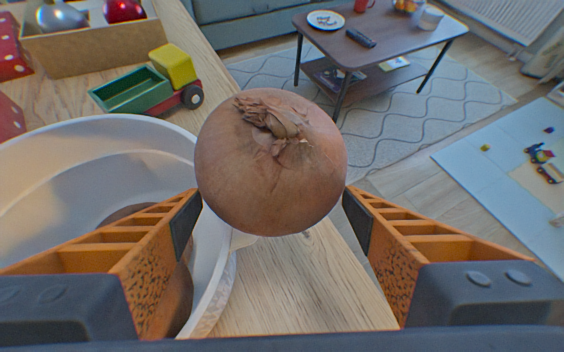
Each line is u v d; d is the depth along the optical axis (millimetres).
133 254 65
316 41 1200
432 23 1280
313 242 242
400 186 1289
